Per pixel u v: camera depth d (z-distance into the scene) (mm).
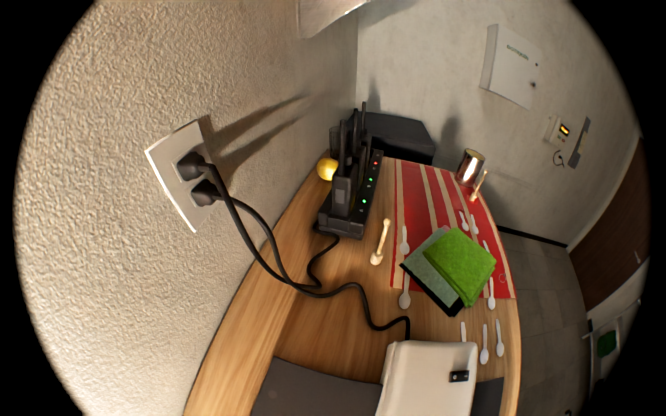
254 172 295
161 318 130
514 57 389
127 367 56
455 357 131
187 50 96
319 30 259
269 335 224
